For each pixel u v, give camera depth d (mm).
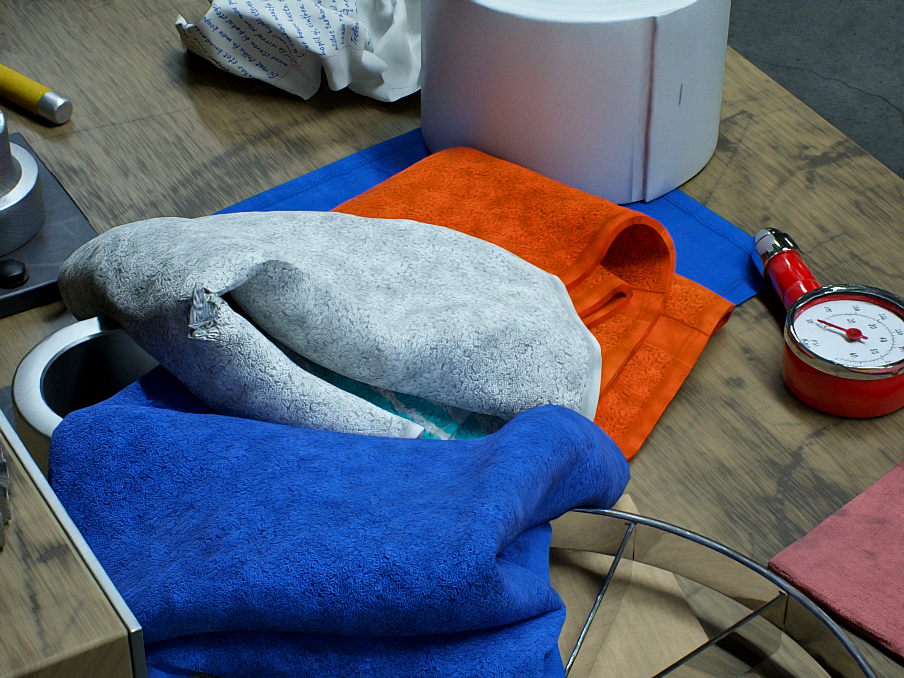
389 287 954
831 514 929
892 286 1054
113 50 1223
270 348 870
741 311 1039
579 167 1084
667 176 1103
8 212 1040
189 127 1162
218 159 1138
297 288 890
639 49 1051
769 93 1189
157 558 819
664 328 998
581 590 887
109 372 959
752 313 1037
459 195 1051
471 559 767
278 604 780
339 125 1163
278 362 868
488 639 787
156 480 845
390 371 919
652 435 969
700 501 936
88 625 502
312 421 872
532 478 815
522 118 1073
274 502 813
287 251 966
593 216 1008
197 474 839
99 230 1089
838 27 3020
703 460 956
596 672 852
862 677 812
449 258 973
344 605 775
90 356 949
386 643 791
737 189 1118
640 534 875
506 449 821
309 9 1161
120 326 949
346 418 875
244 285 900
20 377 922
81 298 988
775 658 865
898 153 2776
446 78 1093
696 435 969
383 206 1050
